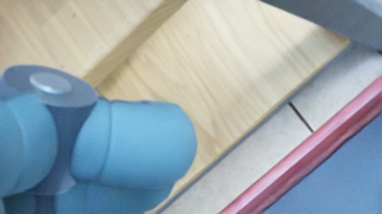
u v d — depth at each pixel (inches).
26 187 5.85
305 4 31.94
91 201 7.05
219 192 53.00
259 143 52.25
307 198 19.28
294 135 51.69
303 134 51.55
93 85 20.69
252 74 44.05
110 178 6.23
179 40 44.98
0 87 5.95
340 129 18.42
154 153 6.21
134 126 6.15
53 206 7.03
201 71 44.73
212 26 44.50
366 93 17.66
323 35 43.06
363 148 18.93
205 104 44.74
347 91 50.79
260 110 44.01
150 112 6.25
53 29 19.93
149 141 6.19
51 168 6.01
